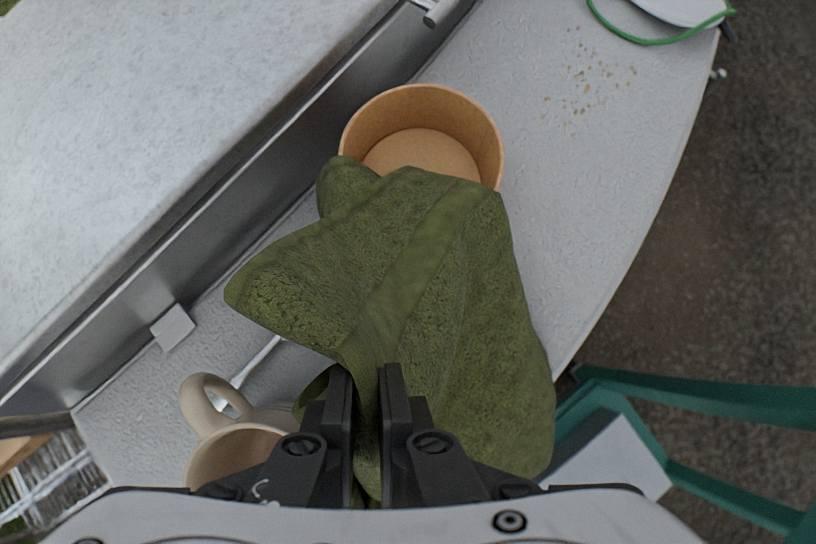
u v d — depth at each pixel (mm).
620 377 527
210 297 325
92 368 296
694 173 884
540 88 328
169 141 273
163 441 266
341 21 282
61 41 382
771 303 602
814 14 870
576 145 292
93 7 393
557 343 225
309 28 287
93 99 320
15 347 225
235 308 136
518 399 193
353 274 180
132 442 271
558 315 235
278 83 271
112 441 274
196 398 199
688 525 418
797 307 550
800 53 850
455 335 165
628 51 312
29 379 242
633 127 279
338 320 123
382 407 86
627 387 490
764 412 191
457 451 63
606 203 260
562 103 313
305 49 279
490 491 53
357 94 337
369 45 306
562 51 337
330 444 78
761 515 178
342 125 350
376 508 186
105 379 325
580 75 319
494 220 222
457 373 210
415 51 374
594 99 304
